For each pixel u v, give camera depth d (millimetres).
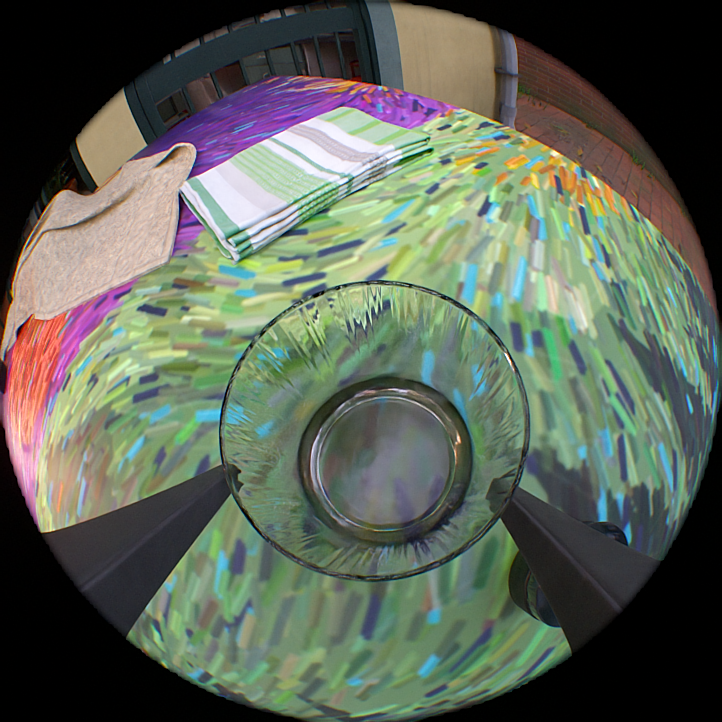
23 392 253
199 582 162
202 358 226
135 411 216
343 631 145
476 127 318
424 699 110
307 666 133
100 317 265
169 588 159
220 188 289
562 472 166
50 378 248
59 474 201
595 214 244
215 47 461
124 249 297
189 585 161
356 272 239
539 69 1708
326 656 137
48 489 194
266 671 131
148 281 271
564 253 228
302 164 286
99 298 278
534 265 226
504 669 113
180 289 258
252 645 141
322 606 153
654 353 183
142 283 272
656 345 185
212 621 149
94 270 296
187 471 194
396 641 138
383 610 149
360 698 117
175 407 214
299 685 125
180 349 233
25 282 276
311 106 386
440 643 134
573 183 265
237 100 468
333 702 115
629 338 192
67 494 192
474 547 158
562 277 219
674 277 207
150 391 222
